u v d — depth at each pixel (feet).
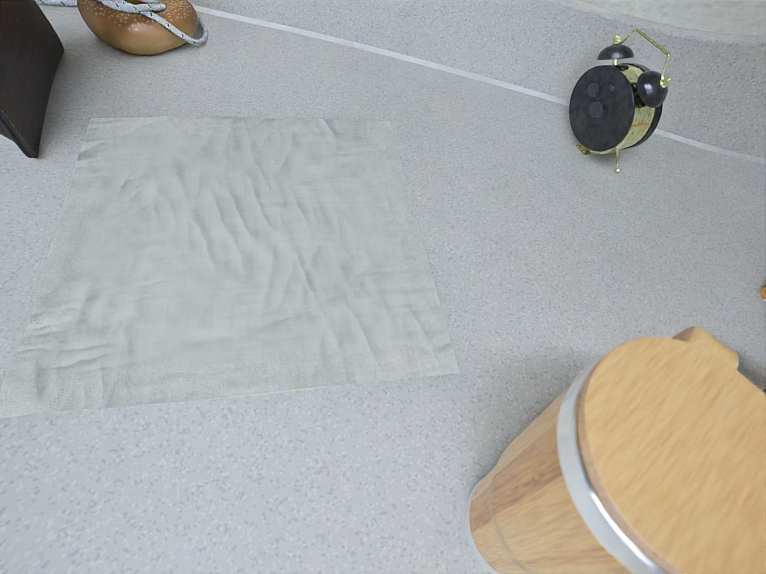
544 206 1.332
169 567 0.700
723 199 1.518
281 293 1.016
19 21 1.198
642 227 1.353
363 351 0.967
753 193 1.569
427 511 0.813
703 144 1.685
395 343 0.990
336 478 0.820
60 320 0.895
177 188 1.141
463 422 0.918
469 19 1.523
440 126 1.473
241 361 0.912
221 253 1.051
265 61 1.528
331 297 1.031
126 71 1.389
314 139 1.331
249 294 1.002
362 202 1.218
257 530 0.753
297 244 1.102
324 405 0.892
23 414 0.782
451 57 1.641
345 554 0.754
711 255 1.339
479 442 0.900
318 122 1.378
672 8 1.432
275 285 1.026
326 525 0.774
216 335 0.935
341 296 1.037
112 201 1.086
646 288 1.213
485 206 1.292
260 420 0.856
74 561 0.688
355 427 0.877
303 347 0.950
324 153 1.303
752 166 1.670
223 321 0.955
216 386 0.875
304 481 0.809
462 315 1.066
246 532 0.748
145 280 0.980
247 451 0.821
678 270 1.275
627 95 1.278
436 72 1.658
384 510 0.803
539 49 1.553
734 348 1.146
